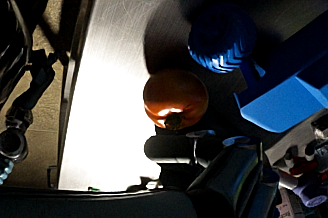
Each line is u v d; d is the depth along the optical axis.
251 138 0.109
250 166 0.092
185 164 0.150
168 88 0.300
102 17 0.269
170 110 0.310
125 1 0.259
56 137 2.028
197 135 0.127
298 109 0.268
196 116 0.319
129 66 0.329
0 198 0.053
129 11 0.269
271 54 0.242
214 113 0.409
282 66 0.229
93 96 0.362
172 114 0.319
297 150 0.620
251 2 0.279
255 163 0.097
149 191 0.063
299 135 0.556
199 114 0.319
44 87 0.658
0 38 0.435
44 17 1.224
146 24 0.285
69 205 0.055
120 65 0.326
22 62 0.518
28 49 0.555
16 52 0.486
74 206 0.055
